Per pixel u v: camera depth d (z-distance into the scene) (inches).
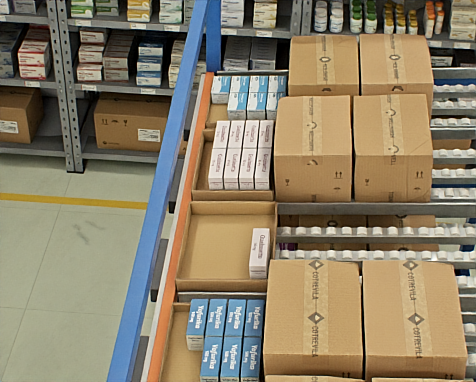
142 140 169.71
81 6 152.99
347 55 99.83
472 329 76.90
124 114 166.75
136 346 58.70
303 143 88.13
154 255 64.47
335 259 84.67
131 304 60.15
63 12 152.14
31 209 165.44
